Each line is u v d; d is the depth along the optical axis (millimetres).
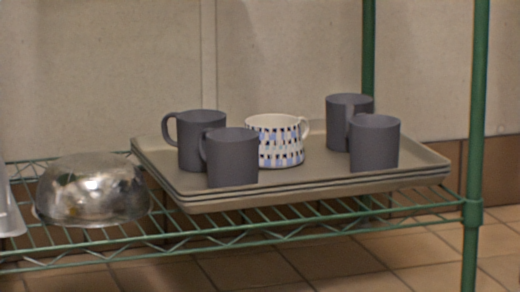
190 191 1817
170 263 2210
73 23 2126
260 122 2061
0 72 2120
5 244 2210
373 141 1909
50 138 2179
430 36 2308
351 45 2272
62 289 2100
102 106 2186
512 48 2361
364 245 2269
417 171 1915
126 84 2185
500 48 2354
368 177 1890
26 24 2106
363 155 1923
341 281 2104
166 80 2202
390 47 2293
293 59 2251
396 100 2330
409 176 1916
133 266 2199
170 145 2031
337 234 1839
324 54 2264
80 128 2188
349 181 1882
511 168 2434
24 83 2137
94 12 2130
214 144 1855
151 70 2189
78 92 2167
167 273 2160
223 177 1865
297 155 1999
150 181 2244
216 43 2204
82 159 1869
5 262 2228
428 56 2319
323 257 2214
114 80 2177
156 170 1950
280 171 1982
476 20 1791
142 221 2265
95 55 2154
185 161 1989
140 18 2154
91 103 2179
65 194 1804
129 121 2207
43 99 2154
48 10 2108
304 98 2280
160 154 2091
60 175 1821
